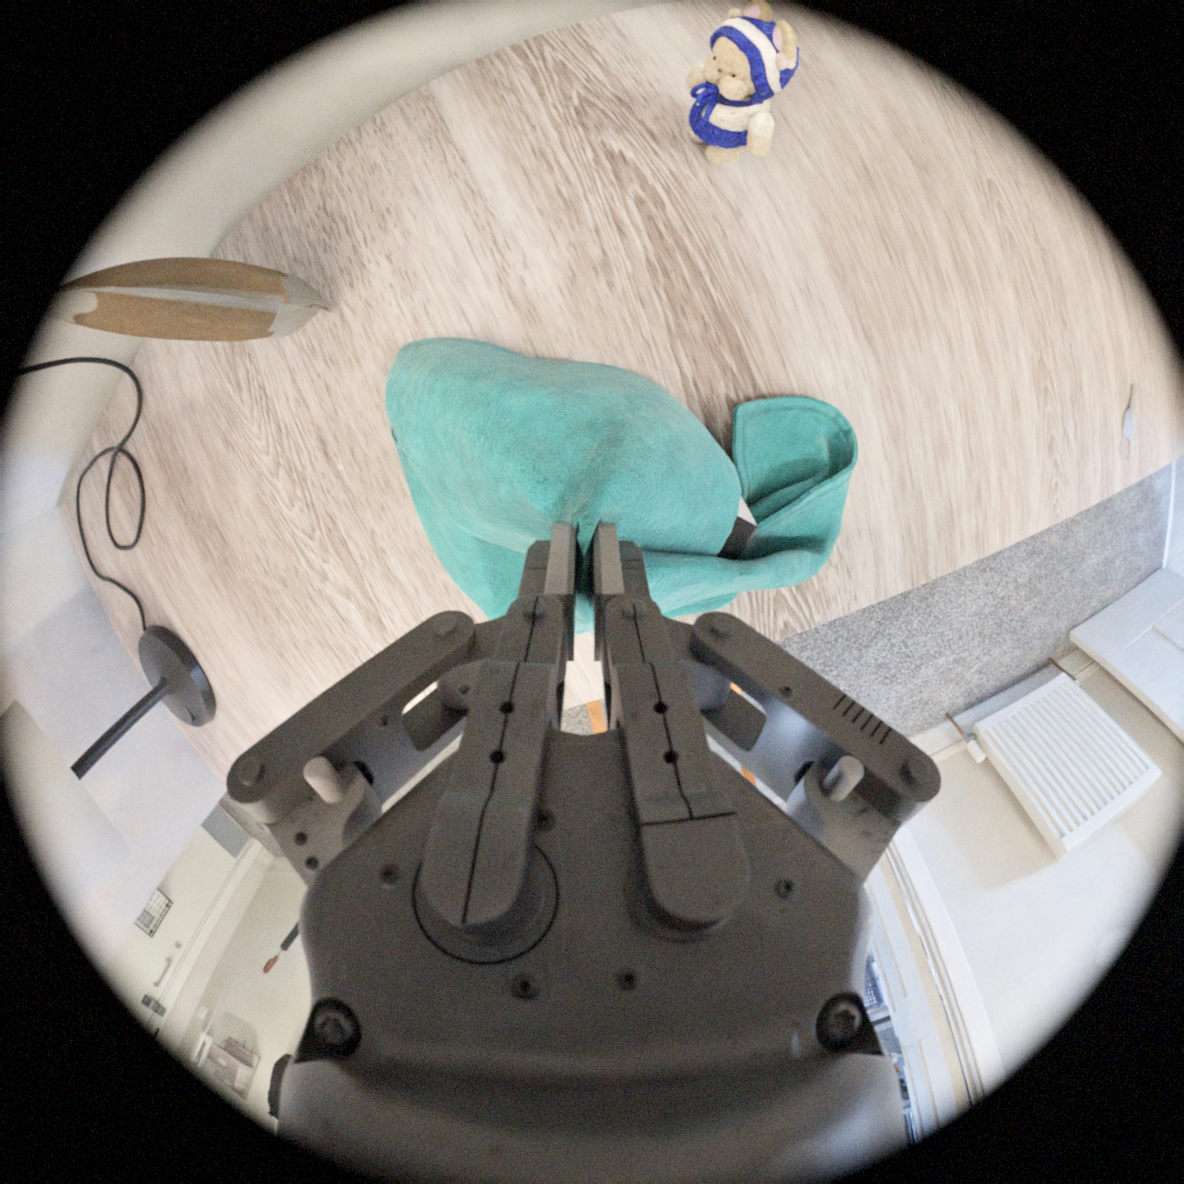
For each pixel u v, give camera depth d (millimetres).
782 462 224
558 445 139
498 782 55
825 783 66
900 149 131
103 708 288
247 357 205
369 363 211
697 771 58
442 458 165
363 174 156
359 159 151
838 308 186
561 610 93
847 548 246
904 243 161
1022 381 184
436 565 265
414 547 260
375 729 71
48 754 134
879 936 1274
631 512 136
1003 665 1216
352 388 217
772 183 157
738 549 185
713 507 162
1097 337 152
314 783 57
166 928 1172
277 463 238
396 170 157
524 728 63
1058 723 950
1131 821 567
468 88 132
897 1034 946
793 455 222
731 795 61
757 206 165
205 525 258
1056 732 933
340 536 259
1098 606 1079
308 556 266
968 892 802
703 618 92
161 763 345
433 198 168
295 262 179
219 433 227
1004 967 554
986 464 213
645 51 119
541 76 130
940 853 958
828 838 60
